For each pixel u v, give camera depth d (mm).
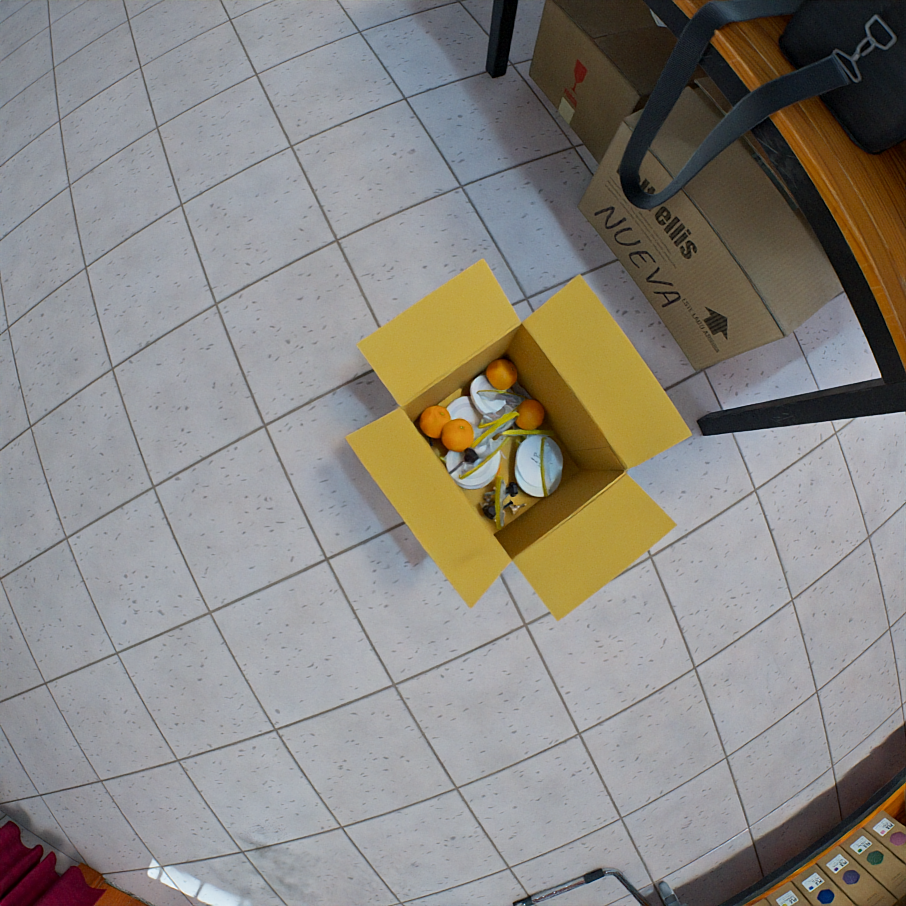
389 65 955
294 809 869
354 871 860
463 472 835
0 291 925
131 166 941
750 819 867
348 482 906
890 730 877
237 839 862
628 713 884
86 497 901
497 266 929
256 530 901
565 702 887
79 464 904
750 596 898
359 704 884
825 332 929
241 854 859
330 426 911
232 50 960
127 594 891
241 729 878
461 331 651
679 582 899
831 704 883
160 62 959
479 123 947
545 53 844
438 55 958
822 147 381
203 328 920
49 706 873
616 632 894
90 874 824
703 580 899
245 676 886
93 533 897
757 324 666
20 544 894
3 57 971
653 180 677
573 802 873
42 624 884
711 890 854
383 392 915
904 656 888
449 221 933
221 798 868
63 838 850
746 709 884
